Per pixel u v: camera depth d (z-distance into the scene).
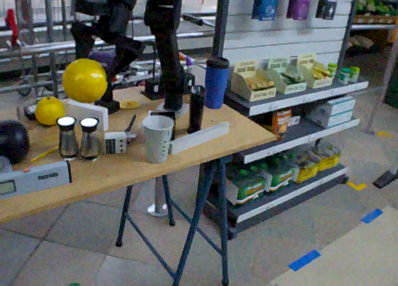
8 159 0.838
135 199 2.013
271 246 1.787
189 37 1.529
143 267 1.603
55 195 0.813
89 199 1.972
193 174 2.274
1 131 0.839
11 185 0.773
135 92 1.375
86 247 1.670
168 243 1.746
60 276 1.507
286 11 1.694
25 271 1.504
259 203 1.870
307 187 2.035
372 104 3.667
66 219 1.818
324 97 1.800
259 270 1.645
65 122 0.900
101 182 0.872
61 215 1.839
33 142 1.001
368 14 4.961
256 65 1.692
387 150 2.797
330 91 1.808
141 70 2.975
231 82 1.702
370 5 5.019
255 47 1.687
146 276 1.560
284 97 1.664
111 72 0.694
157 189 1.846
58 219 1.811
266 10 1.463
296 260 1.710
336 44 2.054
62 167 0.824
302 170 1.990
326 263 1.705
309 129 1.925
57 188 0.835
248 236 1.836
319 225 1.952
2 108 2.833
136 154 0.996
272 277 1.614
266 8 1.458
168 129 0.916
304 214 2.024
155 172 0.933
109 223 1.826
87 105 1.078
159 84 1.330
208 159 1.030
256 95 1.584
